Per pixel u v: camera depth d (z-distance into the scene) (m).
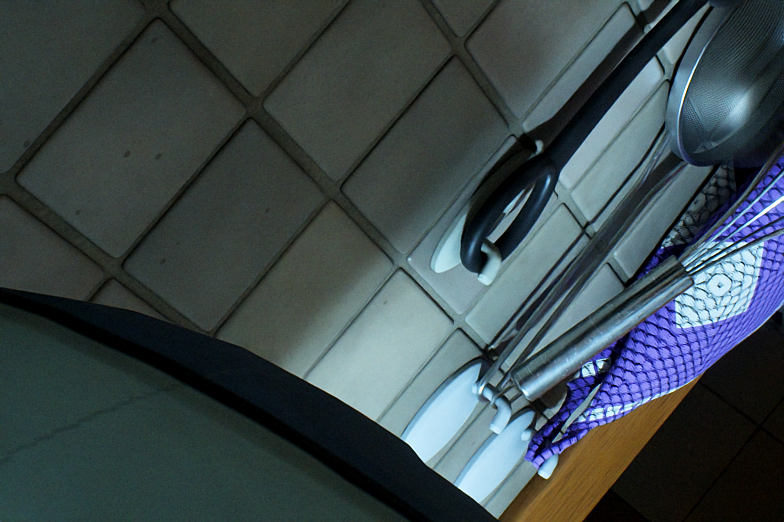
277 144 0.718
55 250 0.661
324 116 0.729
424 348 0.874
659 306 0.896
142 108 0.654
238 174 0.710
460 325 0.890
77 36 0.614
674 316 0.953
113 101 0.642
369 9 0.714
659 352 0.956
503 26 0.782
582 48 0.837
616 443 1.056
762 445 2.728
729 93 0.954
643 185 0.940
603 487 1.076
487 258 0.828
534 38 0.803
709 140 0.907
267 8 0.673
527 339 0.940
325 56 0.711
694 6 0.848
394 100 0.756
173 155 0.679
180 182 0.689
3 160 0.620
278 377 0.050
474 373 0.908
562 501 1.046
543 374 0.897
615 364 0.966
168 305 0.725
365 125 0.751
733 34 0.924
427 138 0.786
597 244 0.943
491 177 0.835
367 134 0.755
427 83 0.768
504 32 0.785
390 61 0.740
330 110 0.730
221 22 0.659
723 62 0.932
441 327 0.875
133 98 0.648
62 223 0.659
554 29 0.810
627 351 0.961
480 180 0.832
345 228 0.779
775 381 2.761
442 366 0.894
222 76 0.678
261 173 0.720
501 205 0.822
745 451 2.733
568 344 0.897
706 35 0.887
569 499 1.051
